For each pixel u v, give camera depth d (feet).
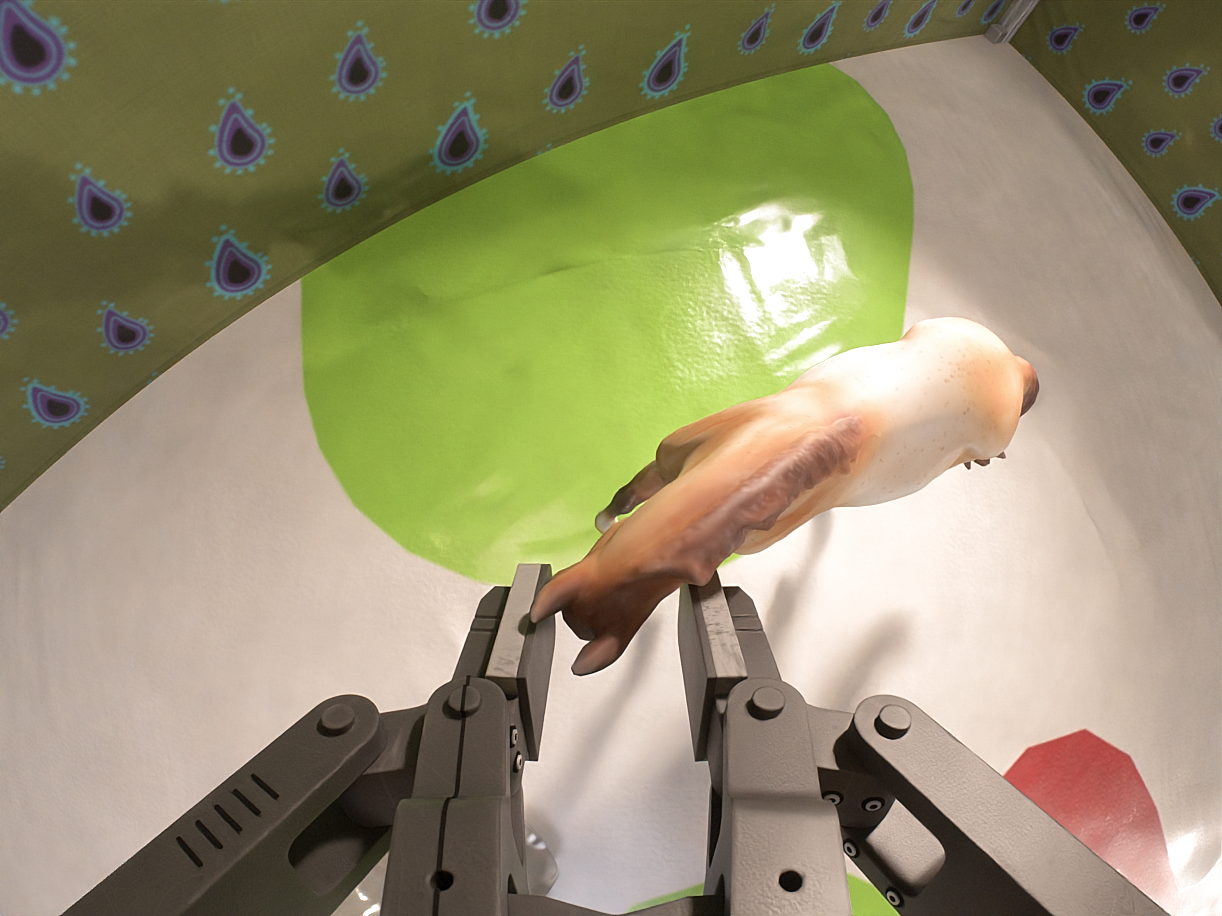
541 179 1.050
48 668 0.756
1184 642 0.909
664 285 1.007
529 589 0.332
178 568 0.832
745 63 1.088
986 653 0.884
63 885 0.646
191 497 0.863
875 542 0.921
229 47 0.488
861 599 0.897
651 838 0.788
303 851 0.204
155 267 0.702
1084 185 1.216
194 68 0.481
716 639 0.285
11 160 0.392
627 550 0.305
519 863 0.197
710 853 0.217
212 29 0.452
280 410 0.911
